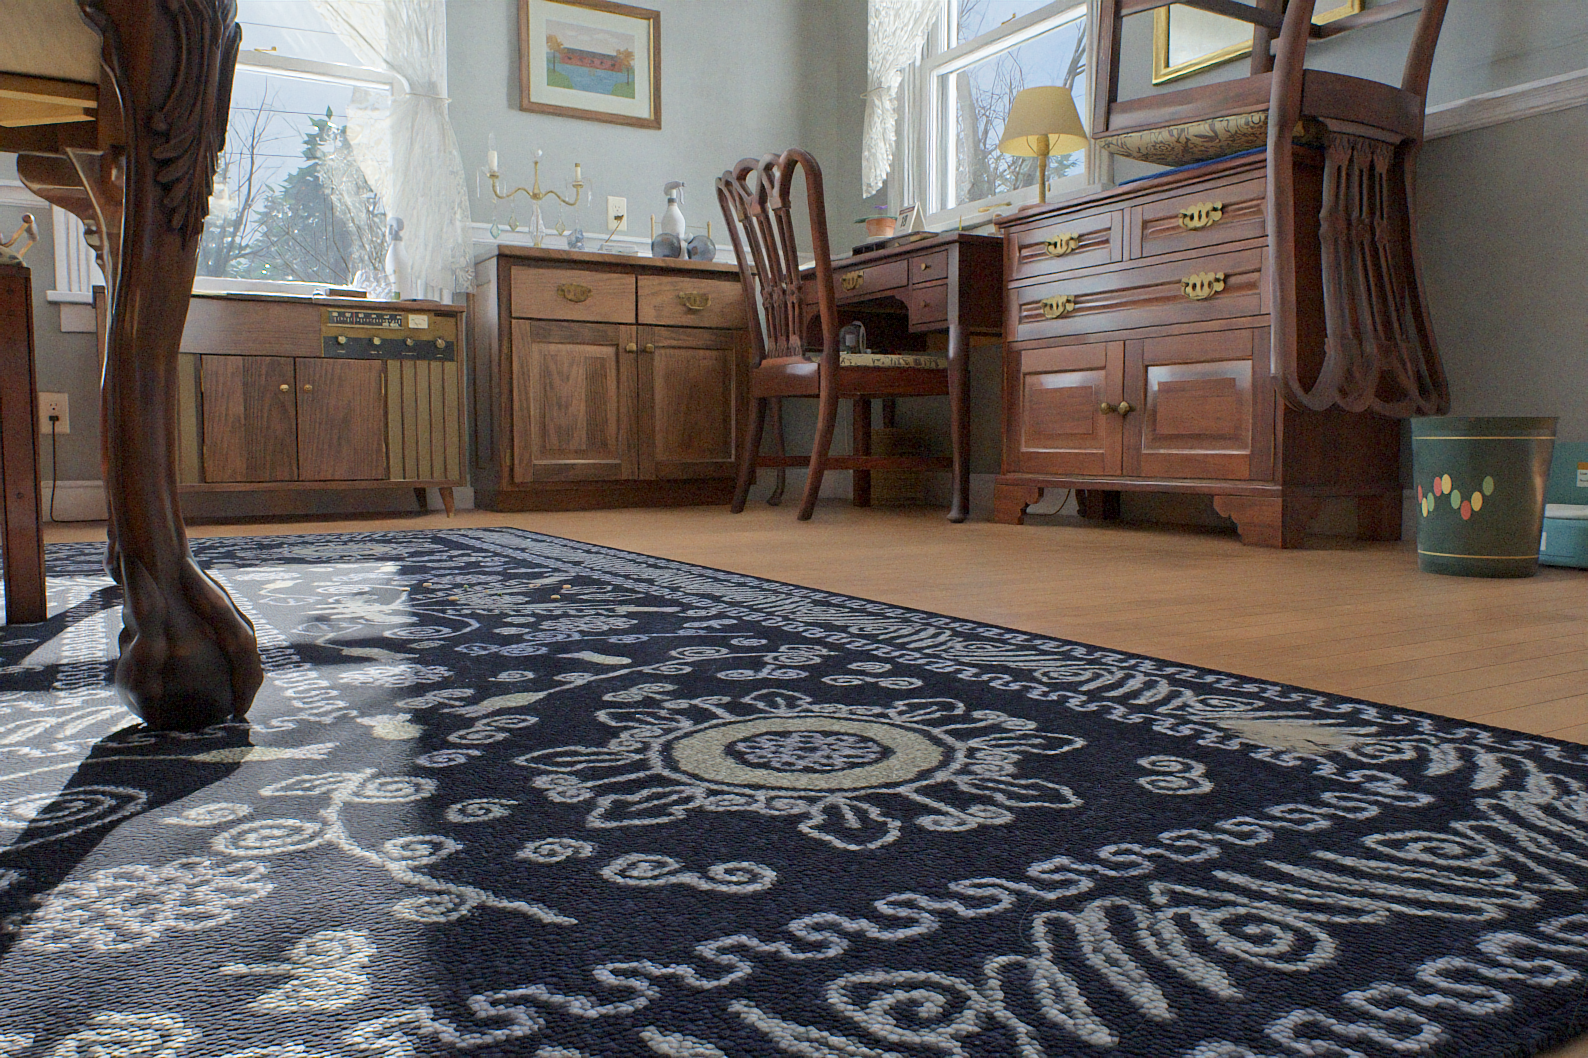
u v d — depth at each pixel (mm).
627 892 569
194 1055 418
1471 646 1270
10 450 1393
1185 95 2428
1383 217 2406
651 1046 424
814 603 1577
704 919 537
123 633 912
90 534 2833
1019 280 3060
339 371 3215
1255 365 2450
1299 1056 417
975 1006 454
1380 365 2311
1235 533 2807
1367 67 2660
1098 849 627
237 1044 426
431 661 1166
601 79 4029
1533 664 1168
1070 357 2911
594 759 806
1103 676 1087
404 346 3300
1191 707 960
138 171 851
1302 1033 433
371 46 3539
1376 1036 430
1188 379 2605
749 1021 442
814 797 720
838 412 4592
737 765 791
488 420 3684
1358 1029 436
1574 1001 459
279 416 3146
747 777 763
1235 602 1616
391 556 2229
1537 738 860
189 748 837
